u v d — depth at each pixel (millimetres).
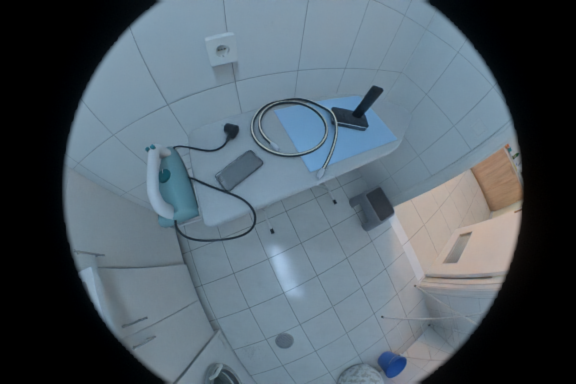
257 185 429
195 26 232
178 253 941
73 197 241
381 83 748
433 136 714
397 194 1166
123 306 300
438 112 621
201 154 449
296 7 283
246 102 551
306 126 535
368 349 877
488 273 509
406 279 1150
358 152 515
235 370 641
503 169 1232
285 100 583
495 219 816
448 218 1459
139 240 603
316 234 1254
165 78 311
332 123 544
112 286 299
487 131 385
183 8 171
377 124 594
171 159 376
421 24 368
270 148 482
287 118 541
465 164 569
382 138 562
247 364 769
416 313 1010
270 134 504
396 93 822
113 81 204
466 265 784
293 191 436
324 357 847
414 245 1289
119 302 292
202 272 1032
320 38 408
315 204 1355
